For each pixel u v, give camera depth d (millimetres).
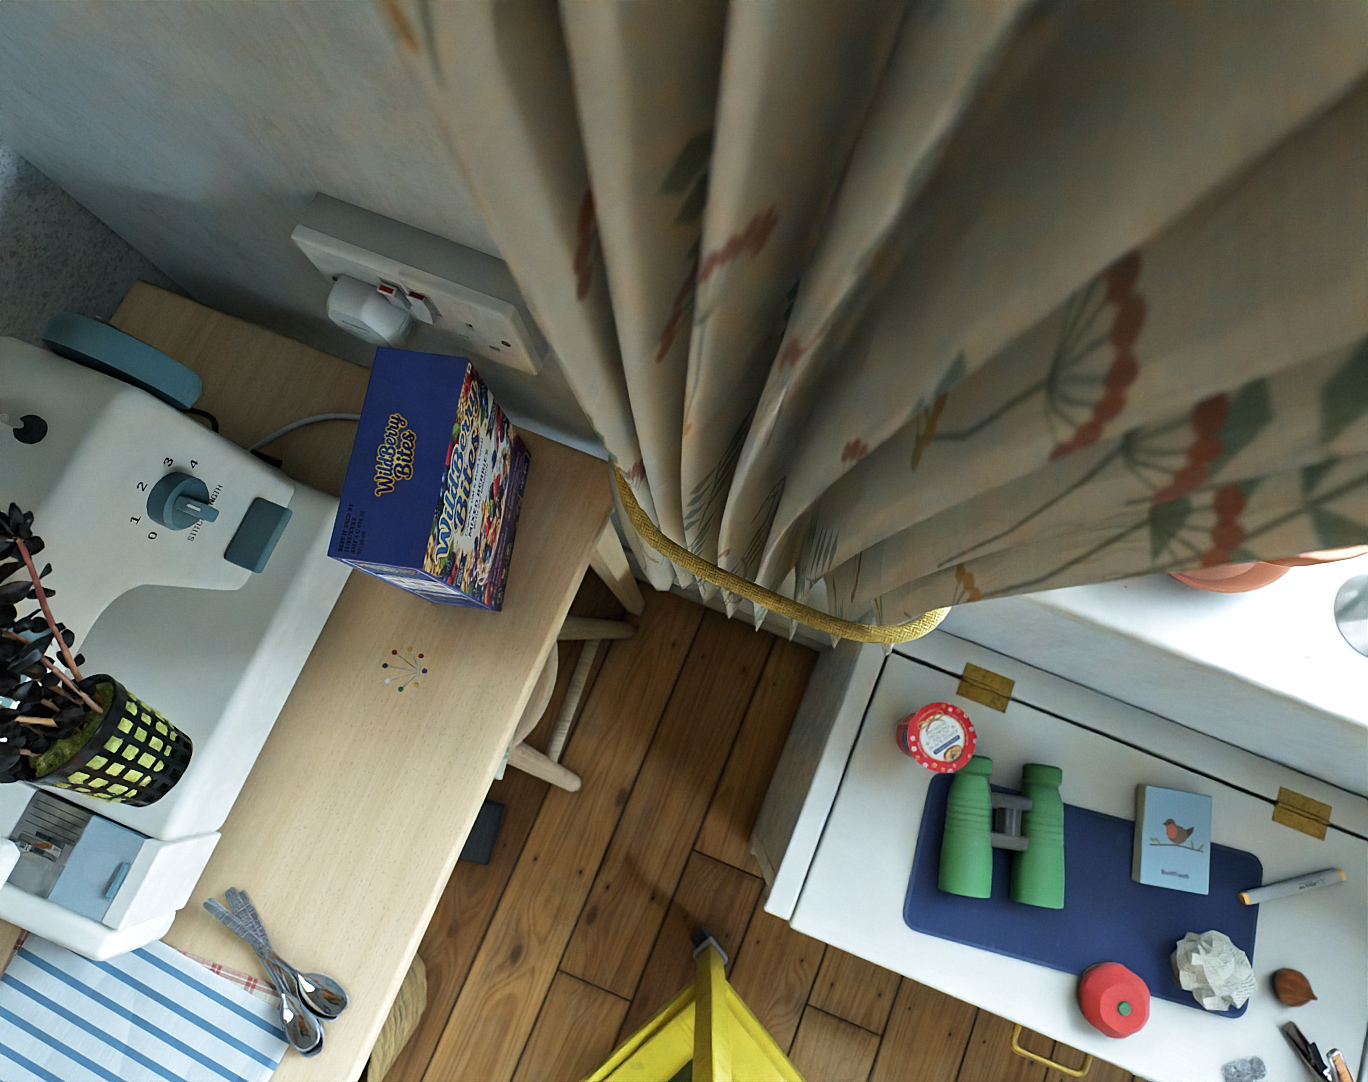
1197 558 205
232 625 618
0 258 671
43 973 634
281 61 384
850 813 933
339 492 722
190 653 613
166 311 759
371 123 405
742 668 1424
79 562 462
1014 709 960
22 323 709
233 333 755
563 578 707
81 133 564
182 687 608
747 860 1355
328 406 740
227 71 411
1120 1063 879
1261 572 588
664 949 1325
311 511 638
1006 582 296
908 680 967
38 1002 630
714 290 169
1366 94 105
